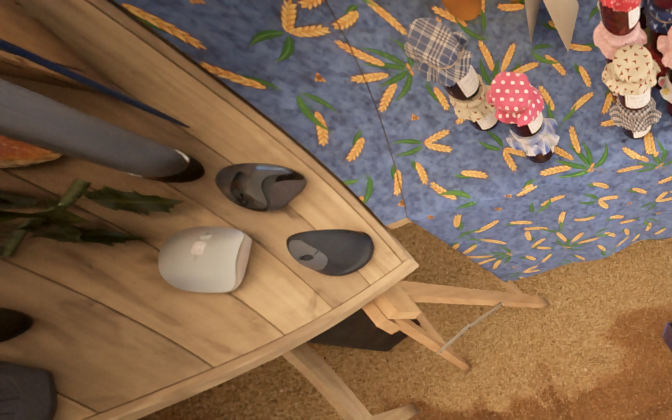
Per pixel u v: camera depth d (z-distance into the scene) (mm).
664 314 1511
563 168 808
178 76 835
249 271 765
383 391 1460
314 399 1459
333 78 846
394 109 837
